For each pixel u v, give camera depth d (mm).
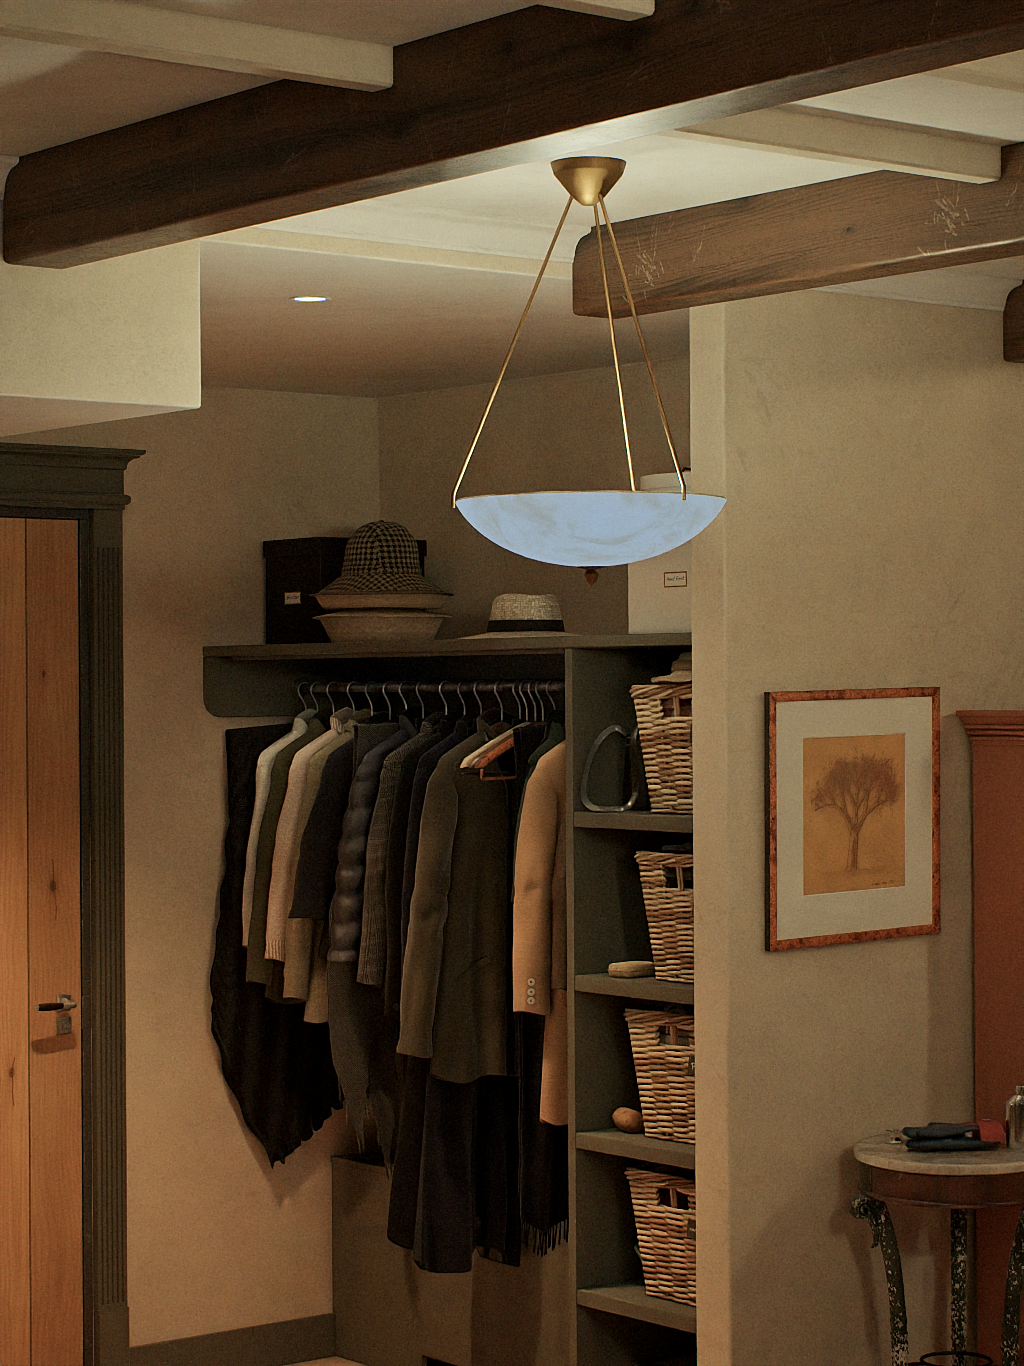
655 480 6545
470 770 7348
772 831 6269
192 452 7963
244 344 7037
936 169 4964
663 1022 6579
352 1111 7634
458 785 7330
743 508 6259
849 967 6449
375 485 8347
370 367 7557
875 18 3491
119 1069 7774
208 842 7986
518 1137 7216
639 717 6631
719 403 6235
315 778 7744
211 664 7967
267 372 7659
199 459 7977
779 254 5489
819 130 4786
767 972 6293
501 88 4048
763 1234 6280
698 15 3734
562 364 7518
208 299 6223
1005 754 6590
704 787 6275
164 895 7896
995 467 6759
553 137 3997
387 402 8317
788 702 6301
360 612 7576
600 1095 6796
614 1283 6807
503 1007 7384
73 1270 7712
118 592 7788
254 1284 8069
